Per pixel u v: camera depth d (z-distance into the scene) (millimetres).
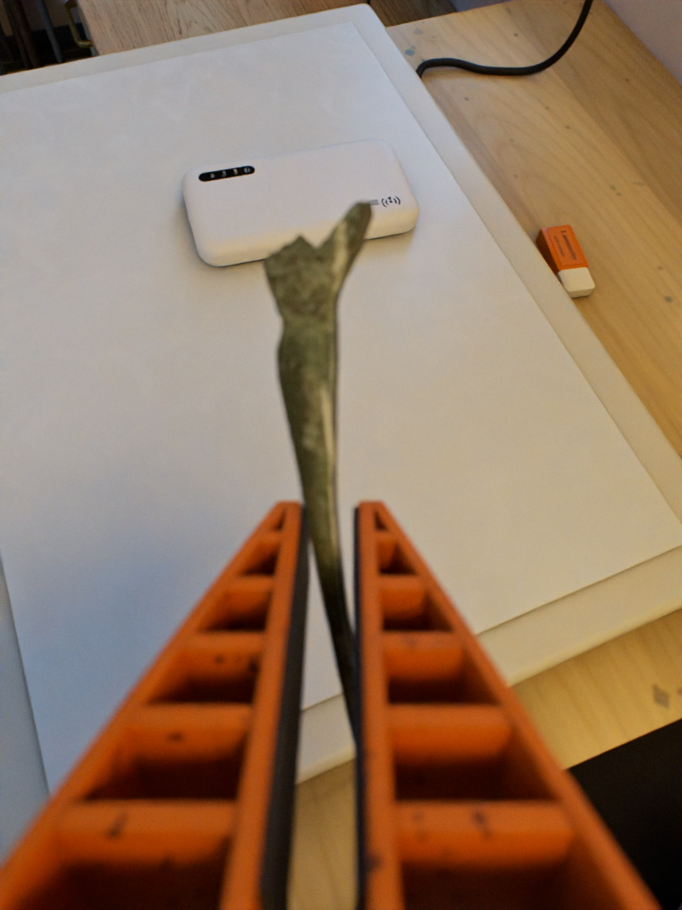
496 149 499
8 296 339
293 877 291
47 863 60
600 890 57
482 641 278
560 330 351
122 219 366
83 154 386
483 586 286
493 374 334
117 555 284
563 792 62
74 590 276
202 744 72
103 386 319
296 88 420
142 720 71
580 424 324
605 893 56
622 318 435
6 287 342
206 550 287
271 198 355
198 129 400
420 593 91
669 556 299
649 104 531
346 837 299
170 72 421
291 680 80
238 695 85
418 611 93
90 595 276
